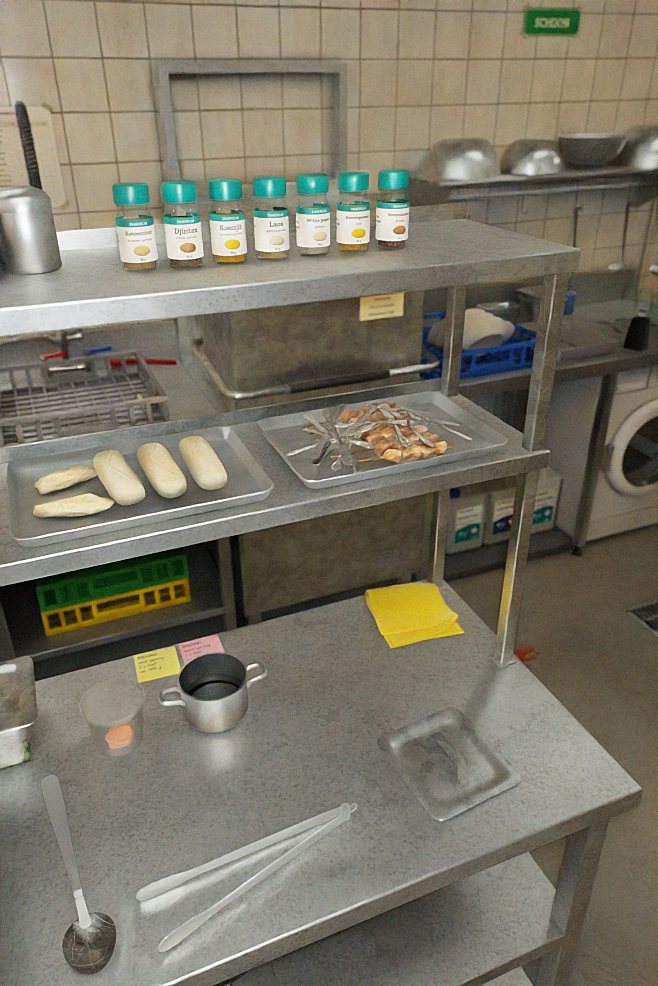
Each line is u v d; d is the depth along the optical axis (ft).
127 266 2.936
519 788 3.655
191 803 3.595
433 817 3.499
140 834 3.451
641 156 9.769
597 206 10.915
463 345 8.779
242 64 8.076
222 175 8.726
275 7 8.171
